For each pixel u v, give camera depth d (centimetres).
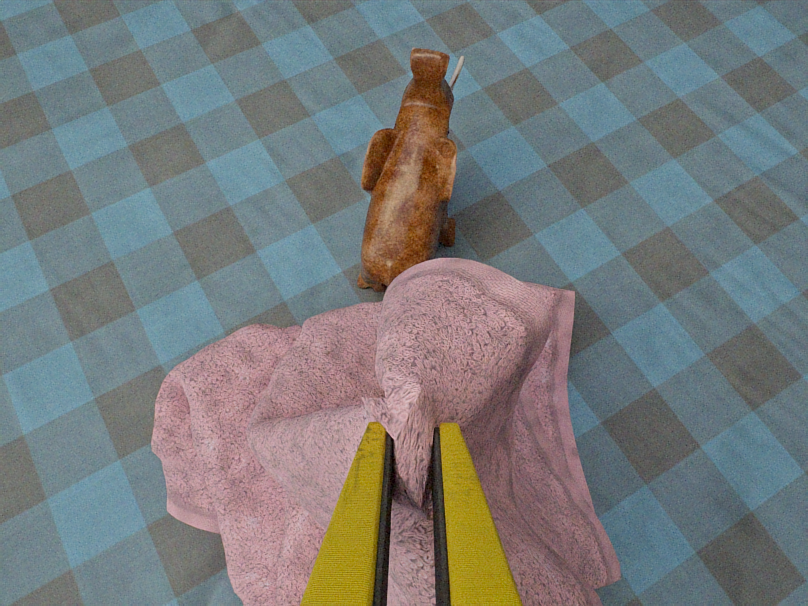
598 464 30.1
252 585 26.4
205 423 26.6
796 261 34.9
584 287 34.0
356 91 39.4
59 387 31.1
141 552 28.1
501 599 8.5
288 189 36.3
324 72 40.0
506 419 18.4
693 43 41.7
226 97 39.0
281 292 33.5
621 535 28.7
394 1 42.8
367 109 38.8
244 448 27.2
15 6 41.9
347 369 27.1
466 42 41.4
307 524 25.7
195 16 41.9
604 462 30.1
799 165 37.7
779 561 28.4
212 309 33.0
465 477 10.9
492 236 35.2
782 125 38.9
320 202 35.9
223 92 39.2
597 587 25.9
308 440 18.0
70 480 29.3
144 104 38.7
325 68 40.2
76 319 32.7
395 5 42.7
